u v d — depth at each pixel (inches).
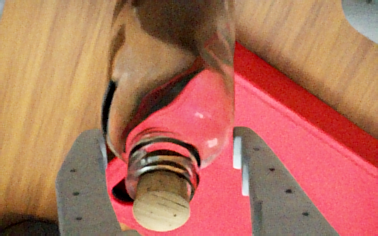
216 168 14.33
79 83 14.30
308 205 9.73
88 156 10.47
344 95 14.35
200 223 15.09
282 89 13.76
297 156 14.14
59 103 14.56
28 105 14.59
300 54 13.88
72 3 13.39
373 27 6.48
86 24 13.61
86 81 14.27
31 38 13.79
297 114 13.64
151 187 10.18
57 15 13.52
